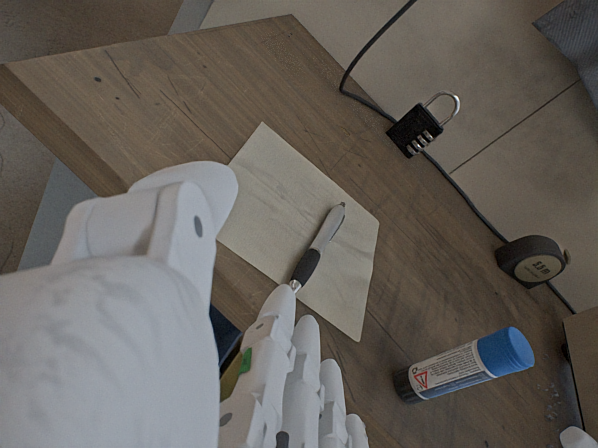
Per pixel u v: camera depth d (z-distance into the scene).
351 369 0.278
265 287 0.271
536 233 0.606
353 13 0.556
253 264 0.273
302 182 0.363
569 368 0.508
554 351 0.508
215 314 0.851
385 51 0.564
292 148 0.384
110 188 0.253
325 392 0.151
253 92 0.397
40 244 0.381
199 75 0.356
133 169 0.256
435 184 0.567
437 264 0.441
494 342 0.245
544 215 0.589
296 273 0.279
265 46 0.470
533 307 0.544
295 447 0.103
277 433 0.092
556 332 0.547
